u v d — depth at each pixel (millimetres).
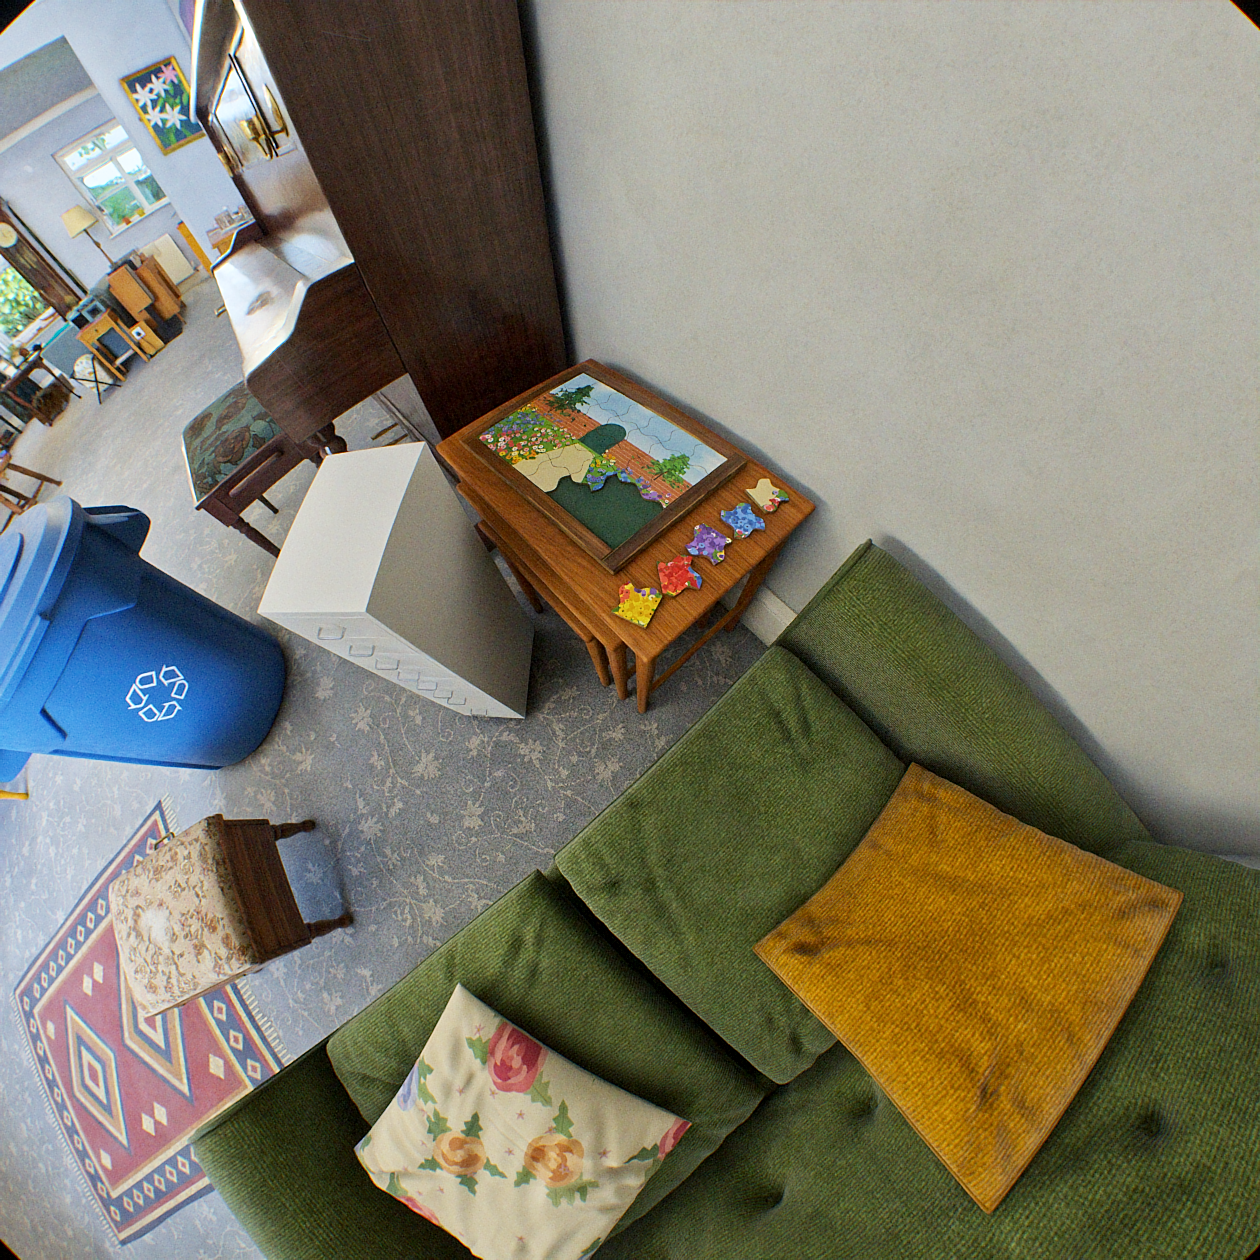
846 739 562
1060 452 287
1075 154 123
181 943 444
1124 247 142
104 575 480
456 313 569
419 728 984
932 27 115
